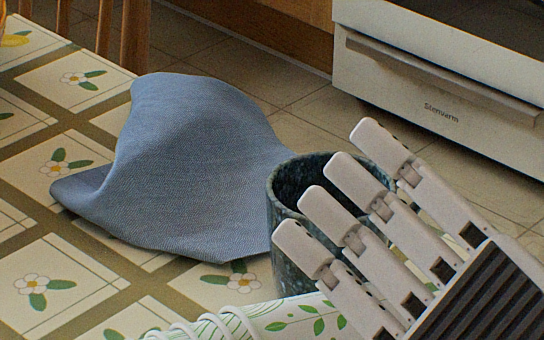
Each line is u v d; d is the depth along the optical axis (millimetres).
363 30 2385
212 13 2831
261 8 2709
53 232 915
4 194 955
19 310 837
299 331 713
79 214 910
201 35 2812
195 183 954
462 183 2325
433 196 535
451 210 529
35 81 1099
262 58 2725
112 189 905
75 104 1067
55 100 1072
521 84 2172
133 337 816
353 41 2382
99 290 856
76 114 1057
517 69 2165
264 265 882
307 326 717
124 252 893
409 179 545
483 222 520
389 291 539
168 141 956
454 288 507
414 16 2281
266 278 870
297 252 567
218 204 942
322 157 833
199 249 879
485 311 496
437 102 2341
